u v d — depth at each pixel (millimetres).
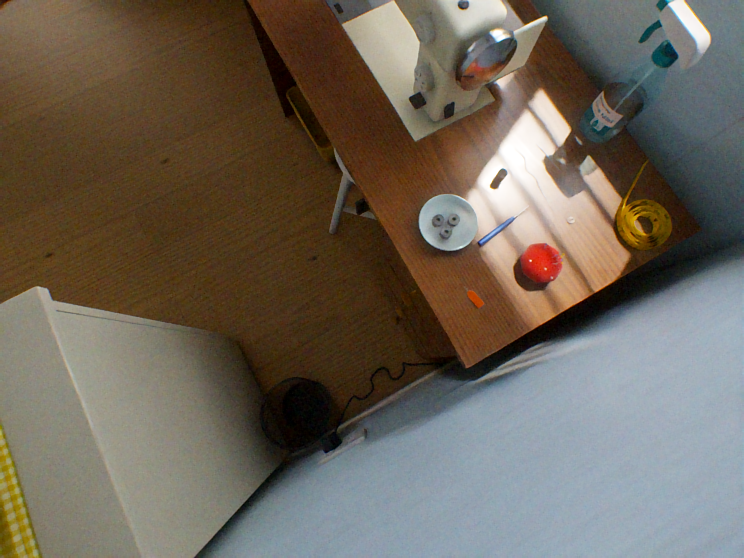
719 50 613
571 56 789
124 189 1534
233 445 958
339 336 1426
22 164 1552
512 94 770
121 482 544
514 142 750
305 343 1420
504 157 743
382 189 728
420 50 651
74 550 515
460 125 756
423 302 799
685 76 676
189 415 834
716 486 205
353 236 1503
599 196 729
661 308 592
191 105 1610
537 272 661
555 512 258
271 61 1311
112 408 620
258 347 1416
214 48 1666
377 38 794
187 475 717
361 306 1449
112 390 642
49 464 536
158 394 764
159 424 716
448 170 737
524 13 809
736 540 170
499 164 740
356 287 1463
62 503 526
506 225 707
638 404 338
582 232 714
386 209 720
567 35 850
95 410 568
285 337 1424
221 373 1124
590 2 766
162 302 1446
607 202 726
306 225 1510
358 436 934
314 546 435
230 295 1453
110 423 599
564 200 727
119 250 1484
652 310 609
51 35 1672
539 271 660
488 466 386
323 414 1367
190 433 801
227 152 1569
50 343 568
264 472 1050
